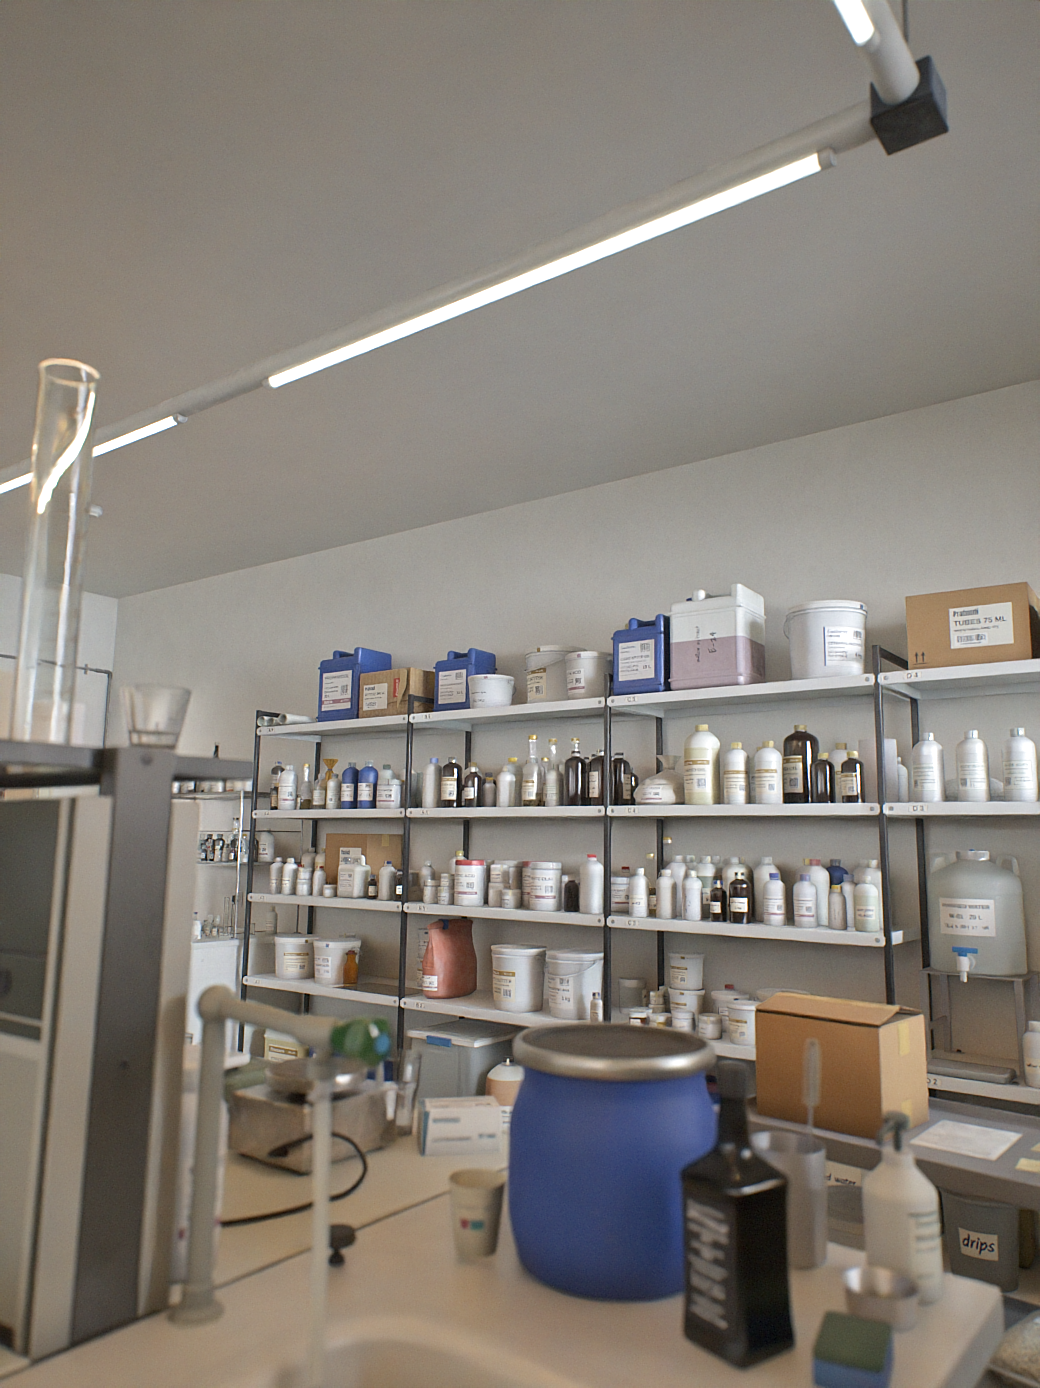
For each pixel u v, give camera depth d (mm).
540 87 2177
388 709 4674
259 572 5979
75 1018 1025
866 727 3692
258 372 2600
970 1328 1063
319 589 5633
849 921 3396
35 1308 975
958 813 3046
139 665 6619
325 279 2927
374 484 4597
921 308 3042
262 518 5109
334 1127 1546
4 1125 1062
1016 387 3531
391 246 2760
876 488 3784
